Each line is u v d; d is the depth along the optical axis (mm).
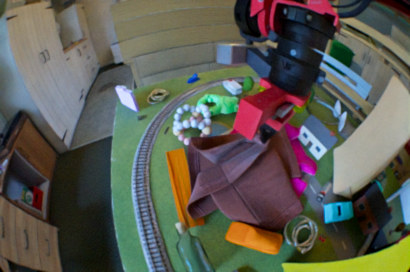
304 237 191
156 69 782
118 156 329
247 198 234
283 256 176
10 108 536
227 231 220
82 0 1500
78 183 984
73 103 1443
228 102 411
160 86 533
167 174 298
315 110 423
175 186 277
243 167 238
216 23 756
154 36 701
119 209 243
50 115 953
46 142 968
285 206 229
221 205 235
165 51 737
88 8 1723
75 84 1522
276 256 178
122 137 370
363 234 146
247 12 138
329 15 80
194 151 329
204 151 255
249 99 123
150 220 229
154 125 389
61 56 1132
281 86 150
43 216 624
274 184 239
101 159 1163
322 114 409
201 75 576
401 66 160
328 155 304
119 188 274
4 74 325
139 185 277
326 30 88
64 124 1194
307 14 84
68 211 795
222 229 223
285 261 168
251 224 212
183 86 523
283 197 235
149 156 326
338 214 194
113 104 1719
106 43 2519
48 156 958
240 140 246
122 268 589
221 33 815
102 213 839
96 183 1001
